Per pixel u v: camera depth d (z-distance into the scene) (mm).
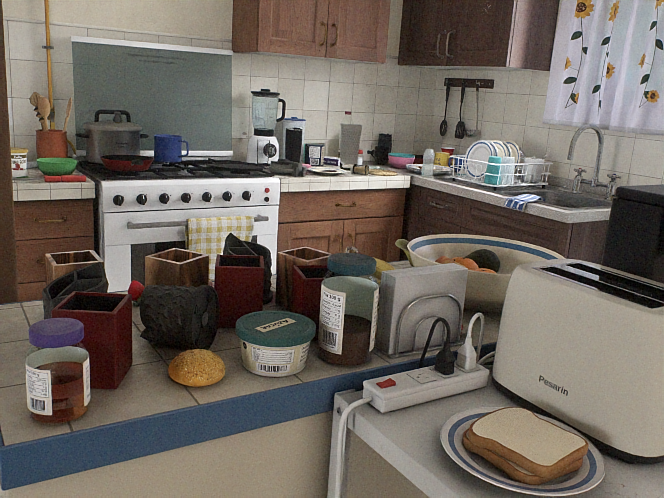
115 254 2529
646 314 747
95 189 2549
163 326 922
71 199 2448
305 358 915
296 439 907
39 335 711
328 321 929
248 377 887
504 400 922
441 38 3436
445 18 3399
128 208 2512
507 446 730
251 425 848
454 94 3828
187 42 3104
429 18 3507
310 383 884
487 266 1316
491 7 3122
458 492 702
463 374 928
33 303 1110
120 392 822
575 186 3006
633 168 2888
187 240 2645
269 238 2876
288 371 893
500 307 1181
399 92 3831
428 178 3215
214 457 842
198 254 1117
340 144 3299
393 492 1040
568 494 678
